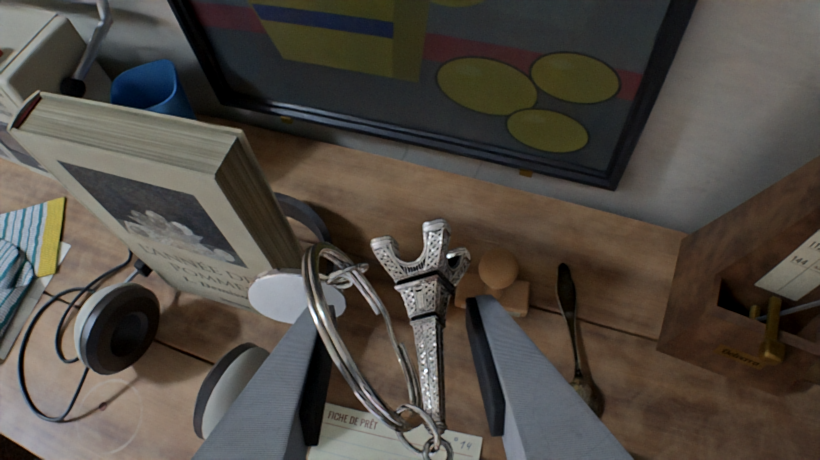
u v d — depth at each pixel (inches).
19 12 15.54
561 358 15.87
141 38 19.45
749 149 14.23
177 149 9.74
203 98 21.83
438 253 3.69
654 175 16.71
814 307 12.86
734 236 13.59
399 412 3.26
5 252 18.47
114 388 16.08
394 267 3.81
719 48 11.91
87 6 18.66
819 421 14.17
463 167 20.03
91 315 14.15
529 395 2.83
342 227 18.64
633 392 15.18
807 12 10.16
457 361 16.03
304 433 2.92
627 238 17.78
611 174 16.70
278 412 2.79
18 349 16.88
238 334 16.84
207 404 12.85
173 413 15.61
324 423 15.21
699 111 13.81
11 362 16.64
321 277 4.22
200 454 2.47
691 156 15.37
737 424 14.42
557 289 16.91
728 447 14.12
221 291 16.01
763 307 13.99
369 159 20.08
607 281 17.04
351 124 19.11
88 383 16.19
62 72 15.60
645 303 16.57
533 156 17.48
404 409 3.22
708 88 13.04
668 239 17.67
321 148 20.48
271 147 20.67
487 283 14.73
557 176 17.49
